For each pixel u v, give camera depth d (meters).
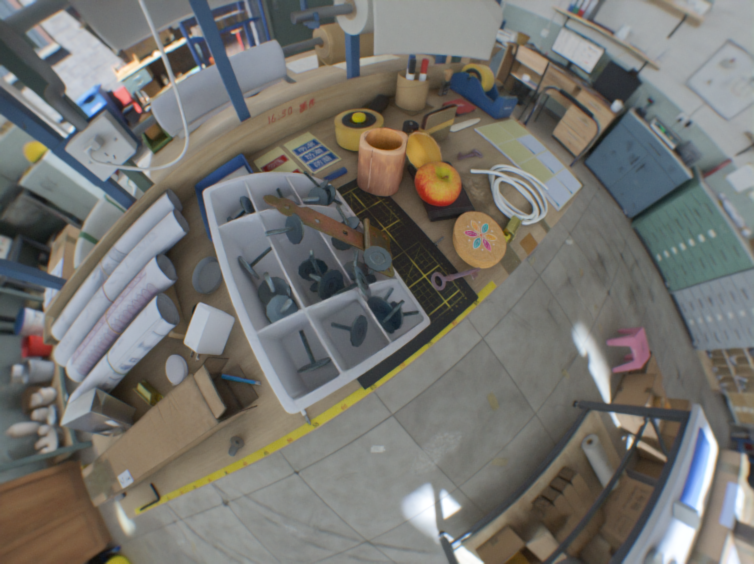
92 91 1.139
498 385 1.028
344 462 0.897
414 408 0.995
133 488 0.186
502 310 1.155
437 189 0.328
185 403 0.207
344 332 0.279
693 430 0.239
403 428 0.963
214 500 0.734
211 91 0.337
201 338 0.247
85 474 0.128
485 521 0.655
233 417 0.237
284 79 0.572
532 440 0.914
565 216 1.404
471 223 0.353
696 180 0.679
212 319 0.263
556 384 1.016
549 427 0.932
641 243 1.411
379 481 0.865
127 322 0.251
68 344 0.204
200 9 0.124
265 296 0.249
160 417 0.195
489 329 1.122
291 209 0.254
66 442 0.523
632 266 1.308
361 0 0.171
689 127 0.641
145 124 0.290
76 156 0.131
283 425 0.274
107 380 0.203
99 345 0.218
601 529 0.462
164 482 0.207
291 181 0.316
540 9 1.014
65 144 0.117
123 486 0.140
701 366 0.946
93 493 0.120
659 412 0.403
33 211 0.658
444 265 0.354
